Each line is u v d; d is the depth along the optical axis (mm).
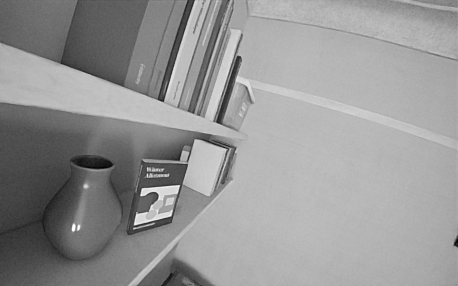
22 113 238
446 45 707
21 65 74
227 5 315
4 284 185
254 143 1081
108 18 182
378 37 821
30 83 81
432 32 711
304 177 995
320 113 953
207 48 324
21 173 261
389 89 832
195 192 728
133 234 377
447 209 754
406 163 820
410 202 817
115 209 290
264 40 1033
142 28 171
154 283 1094
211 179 723
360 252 906
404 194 826
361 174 897
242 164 1111
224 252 1177
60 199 237
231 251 1160
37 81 84
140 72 191
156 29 188
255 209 1096
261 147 1069
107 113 136
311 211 989
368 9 781
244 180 1111
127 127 470
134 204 357
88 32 194
